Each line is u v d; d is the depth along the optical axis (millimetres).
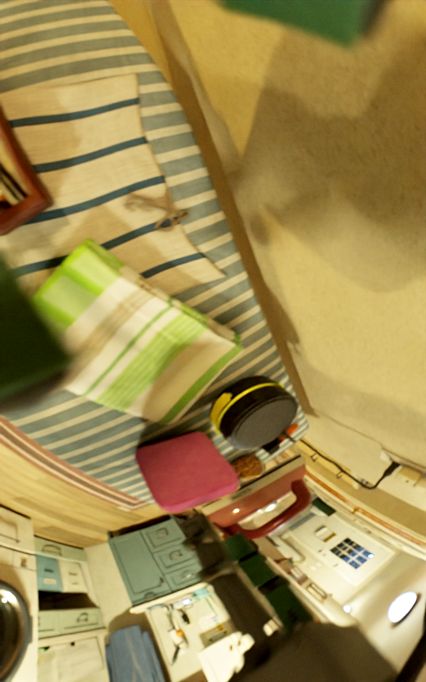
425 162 133
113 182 230
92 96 210
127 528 783
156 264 256
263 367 339
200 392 252
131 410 219
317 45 150
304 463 400
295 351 396
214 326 271
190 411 276
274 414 270
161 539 684
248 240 360
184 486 154
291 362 432
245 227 351
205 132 329
